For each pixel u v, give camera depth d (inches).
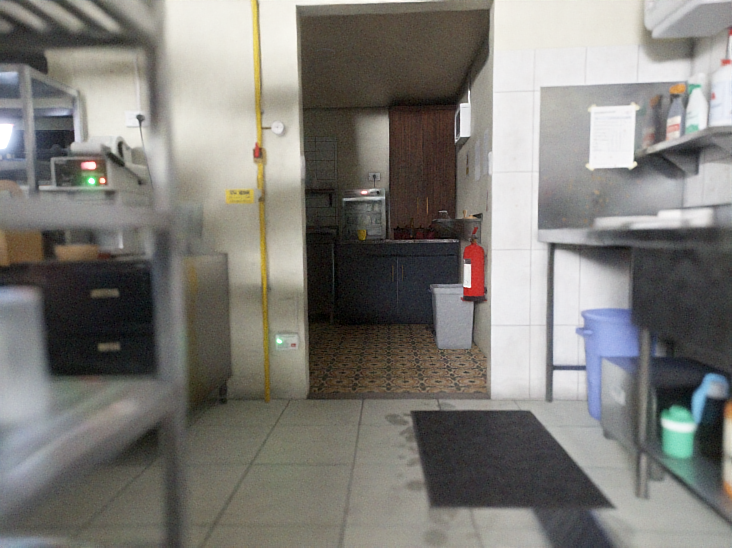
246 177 103.36
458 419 93.46
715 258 48.22
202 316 90.33
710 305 49.02
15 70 86.65
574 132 100.14
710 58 92.59
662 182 100.29
